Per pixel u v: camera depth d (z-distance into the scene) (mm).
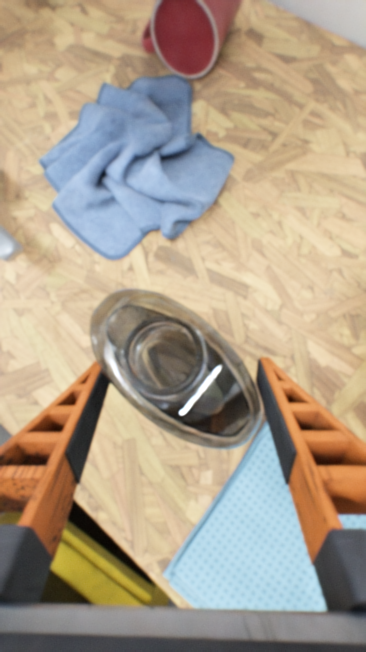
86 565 600
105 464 257
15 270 307
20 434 91
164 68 357
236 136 328
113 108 309
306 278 285
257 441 247
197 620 55
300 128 325
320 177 310
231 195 311
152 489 251
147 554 240
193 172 305
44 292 299
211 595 224
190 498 247
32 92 361
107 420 266
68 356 282
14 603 59
